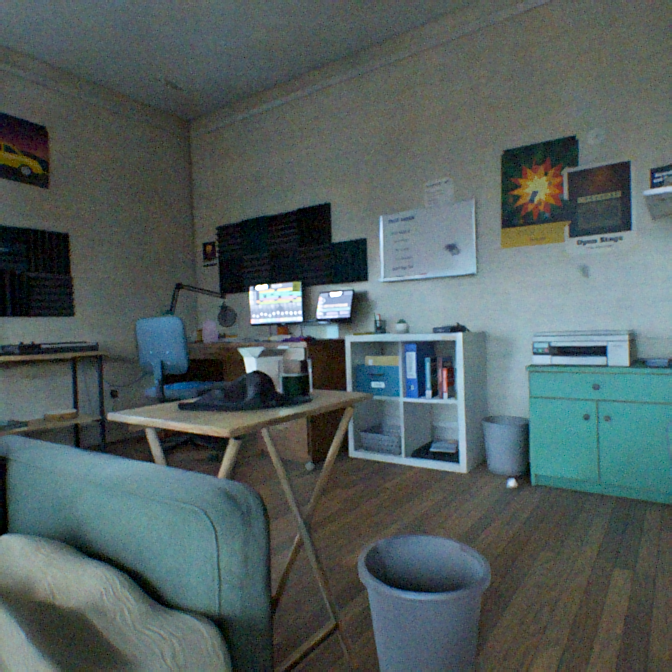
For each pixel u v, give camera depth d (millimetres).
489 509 2189
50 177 3537
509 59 2918
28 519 921
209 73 3728
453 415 3187
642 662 1196
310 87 3715
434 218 3202
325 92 3671
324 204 3653
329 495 2439
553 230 2809
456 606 990
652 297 2554
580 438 2338
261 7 2993
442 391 2852
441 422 3227
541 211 2842
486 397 3027
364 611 1439
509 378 2977
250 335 4196
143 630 603
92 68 3614
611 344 2304
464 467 2729
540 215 2846
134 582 690
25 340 3382
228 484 727
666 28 2487
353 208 3566
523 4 2841
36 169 3461
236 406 1016
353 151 3550
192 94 4046
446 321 3192
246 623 678
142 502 736
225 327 4367
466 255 3090
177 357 3043
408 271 3321
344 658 1240
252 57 3530
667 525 1969
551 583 1561
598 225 2680
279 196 3960
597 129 2662
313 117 3742
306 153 3791
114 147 3940
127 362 3994
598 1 2651
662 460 2158
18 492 940
